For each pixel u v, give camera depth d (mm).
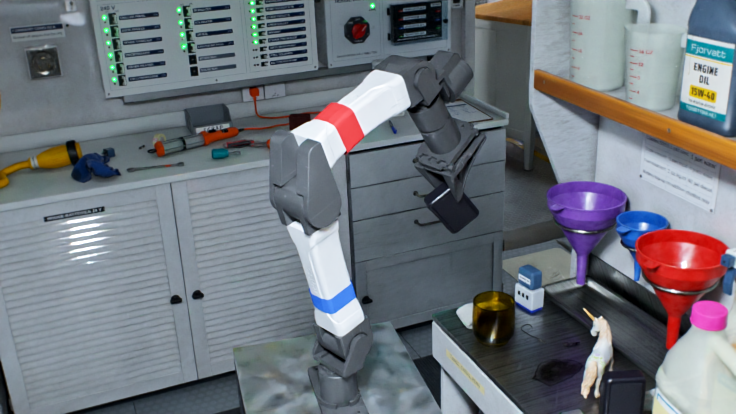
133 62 2945
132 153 2940
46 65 2921
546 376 1452
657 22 1443
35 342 2754
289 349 1515
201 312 2948
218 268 2920
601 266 1726
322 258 1217
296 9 3109
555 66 1559
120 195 2688
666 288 1343
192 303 2922
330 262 1232
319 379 1334
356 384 1341
